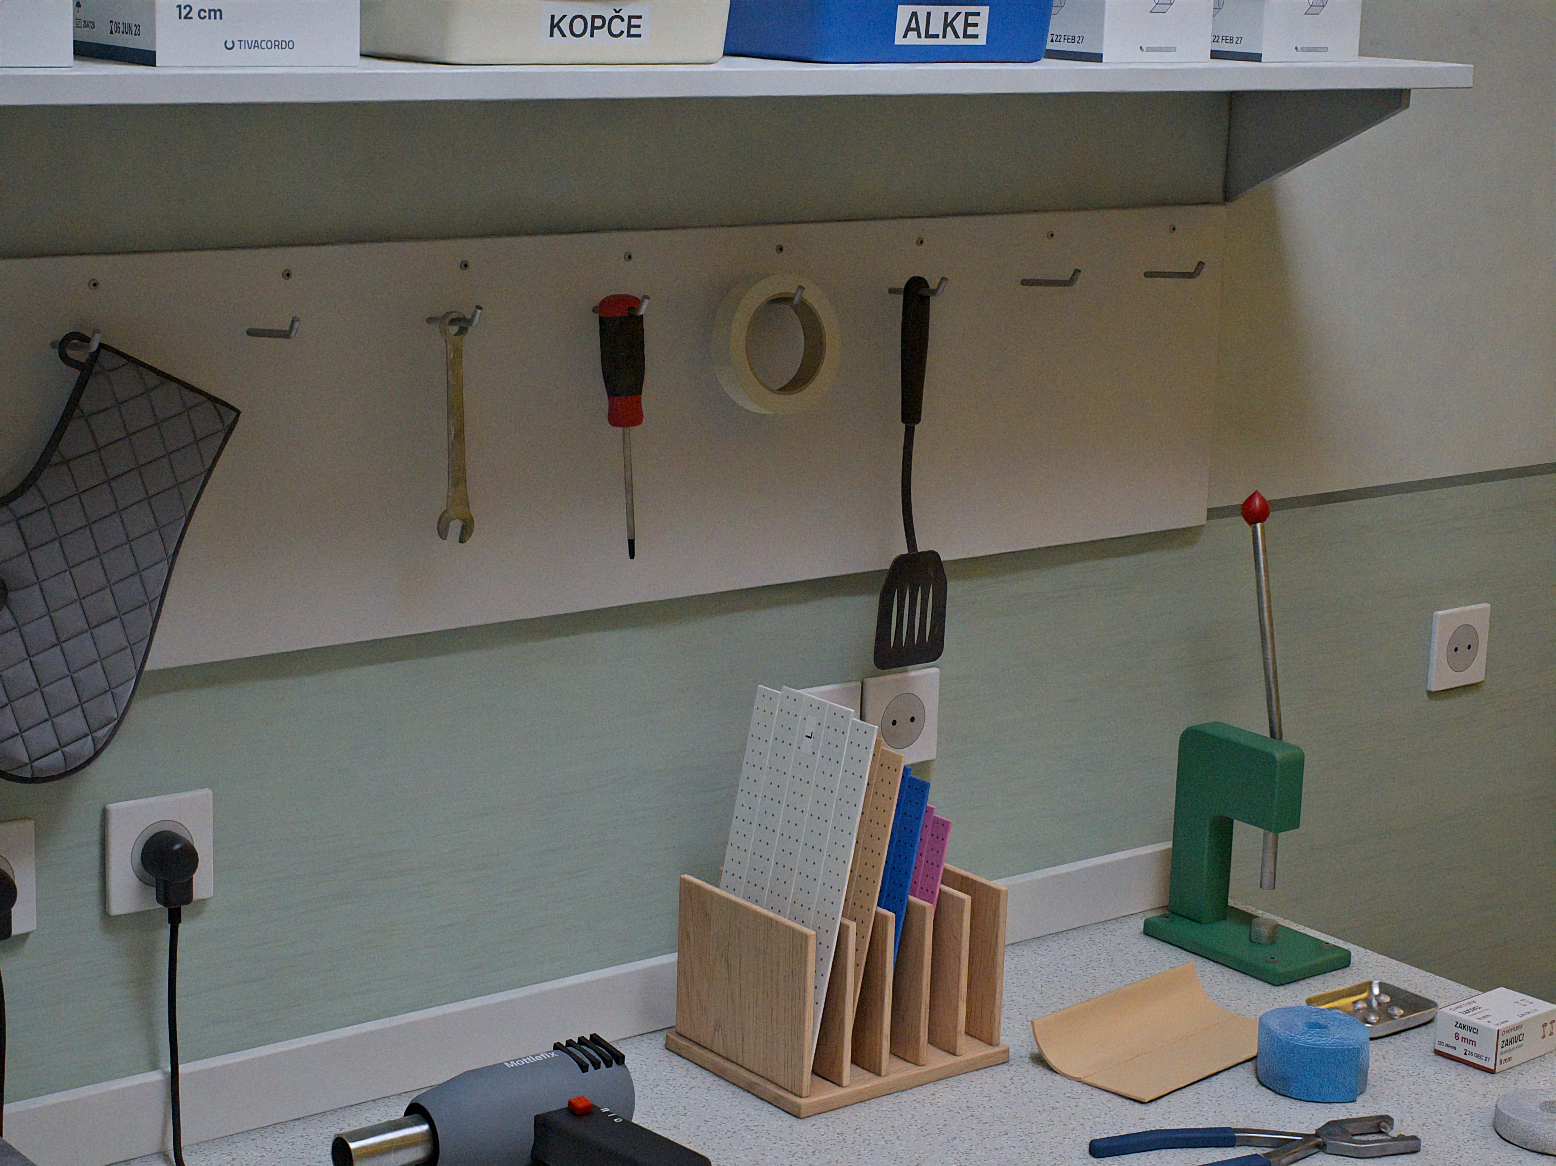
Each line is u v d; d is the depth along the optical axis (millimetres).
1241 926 2770
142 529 2069
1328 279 2870
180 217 2114
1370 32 2840
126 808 2164
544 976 2443
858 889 2380
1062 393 2656
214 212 2130
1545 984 3308
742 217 2421
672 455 2402
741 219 2421
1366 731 3033
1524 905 3256
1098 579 2753
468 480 2286
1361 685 3015
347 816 2295
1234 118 2736
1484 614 3102
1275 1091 2421
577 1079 2222
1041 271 2613
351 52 1915
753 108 2407
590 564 2372
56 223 2057
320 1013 2314
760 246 2416
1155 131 2690
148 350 2100
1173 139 2706
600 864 2457
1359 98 2618
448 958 2380
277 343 2162
